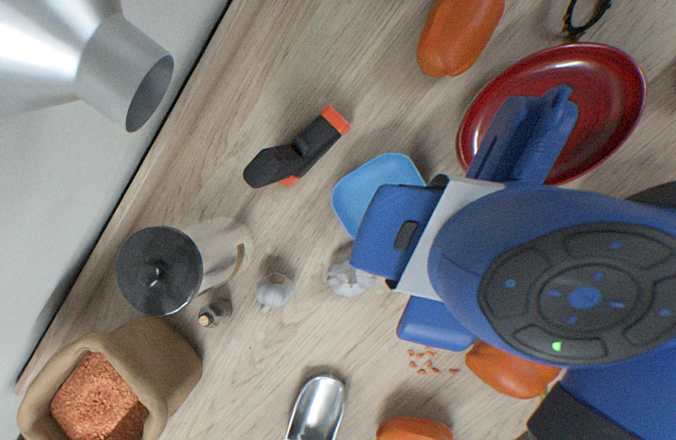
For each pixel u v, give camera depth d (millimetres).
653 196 342
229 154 925
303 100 864
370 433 935
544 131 441
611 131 726
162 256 707
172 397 900
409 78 807
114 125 794
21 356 1103
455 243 372
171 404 913
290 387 972
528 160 447
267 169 737
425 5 785
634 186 746
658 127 728
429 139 812
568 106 455
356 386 926
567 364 317
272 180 760
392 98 819
